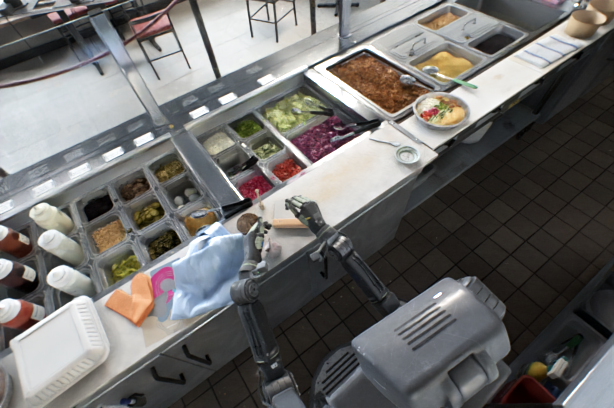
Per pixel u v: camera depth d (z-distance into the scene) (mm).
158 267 1021
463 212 2091
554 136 2397
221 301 904
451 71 1565
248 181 1316
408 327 385
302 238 1035
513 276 1820
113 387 976
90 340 837
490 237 1972
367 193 1115
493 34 1700
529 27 1873
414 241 2003
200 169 1275
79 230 1219
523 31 1630
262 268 782
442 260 1913
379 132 1284
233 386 1626
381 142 1251
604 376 806
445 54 1617
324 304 1826
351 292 1853
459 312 380
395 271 1900
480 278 1832
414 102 1325
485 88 1399
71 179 1287
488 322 362
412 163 1175
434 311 392
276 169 1347
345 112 1467
